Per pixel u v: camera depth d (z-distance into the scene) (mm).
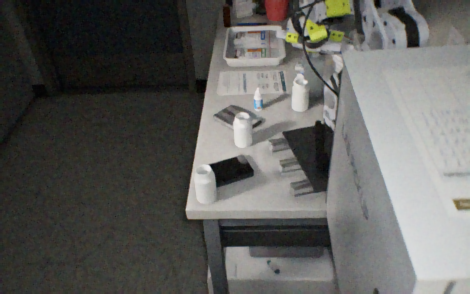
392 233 433
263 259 1321
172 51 2944
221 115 1212
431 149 473
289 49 1528
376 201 492
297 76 1343
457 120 509
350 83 602
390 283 443
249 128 1080
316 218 979
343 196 691
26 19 2729
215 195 964
